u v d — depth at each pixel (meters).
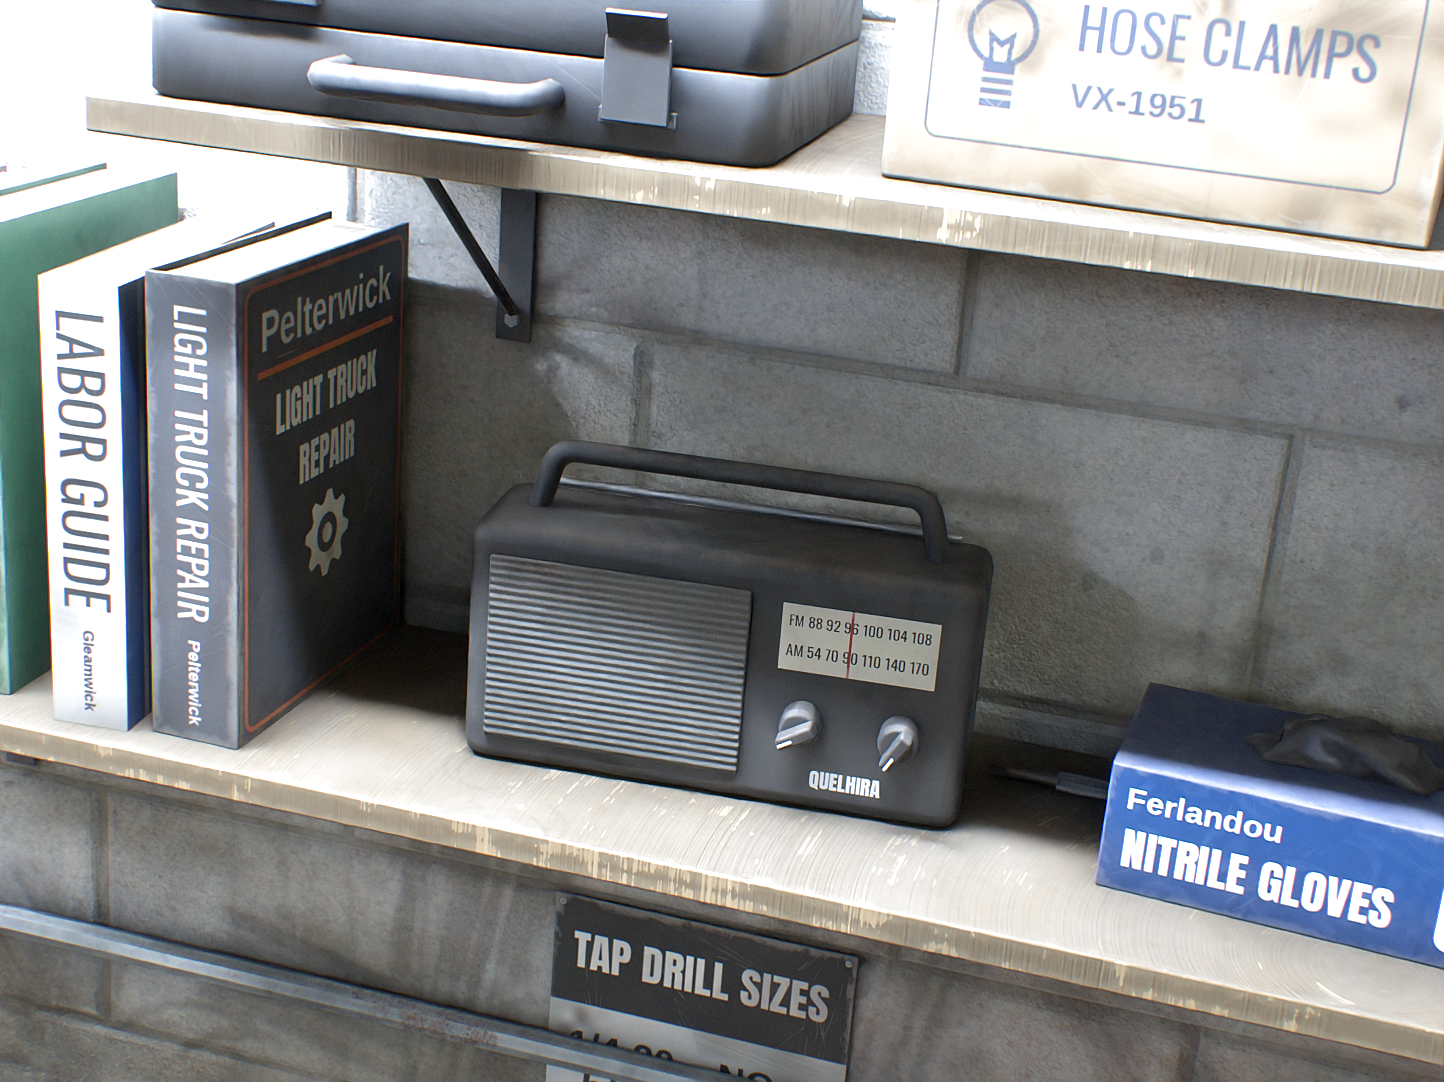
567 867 1.151
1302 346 1.199
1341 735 1.123
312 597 1.278
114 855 1.561
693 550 1.171
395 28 1.030
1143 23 0.950
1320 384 1.203
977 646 1.157
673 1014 1.457
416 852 1.486
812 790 1.196
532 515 1.200
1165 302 1.214
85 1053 1.628
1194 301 1.209
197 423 1.162
